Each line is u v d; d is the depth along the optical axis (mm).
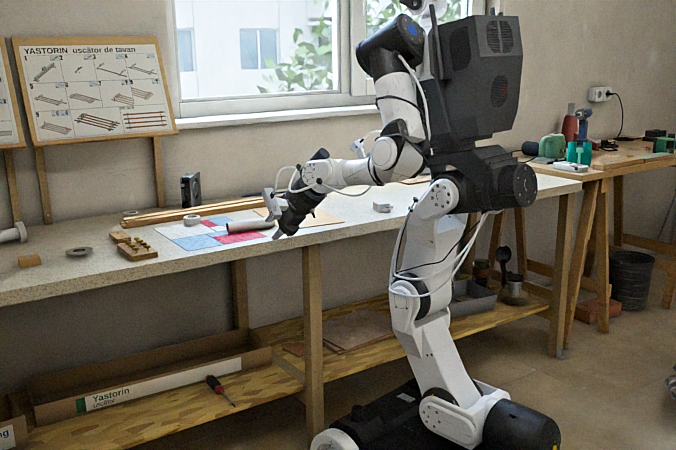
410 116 1557
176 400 2164
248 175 2579
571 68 3481
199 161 2456
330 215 2220
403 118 1554
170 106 2236
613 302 3360
